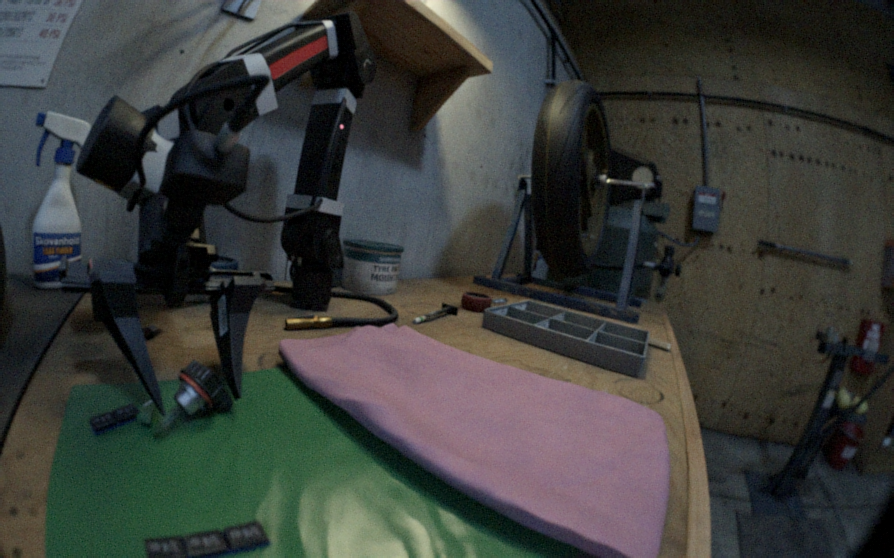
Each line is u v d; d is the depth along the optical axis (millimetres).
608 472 125
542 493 111
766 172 1040
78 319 164
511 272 1298
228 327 170
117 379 128
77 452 55
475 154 964
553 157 599
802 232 851
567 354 357
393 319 415
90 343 145
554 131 597
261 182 489
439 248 897
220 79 185
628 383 276
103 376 122
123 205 306
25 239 164
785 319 915
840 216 596
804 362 745
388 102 670
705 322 1337
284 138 505
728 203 1258
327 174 360
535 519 92
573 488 118
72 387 91
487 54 941
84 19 154
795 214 891
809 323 765
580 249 684
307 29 276
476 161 974
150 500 63
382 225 722
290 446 142
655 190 1194
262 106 240
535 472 134
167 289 149
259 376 209
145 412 110
